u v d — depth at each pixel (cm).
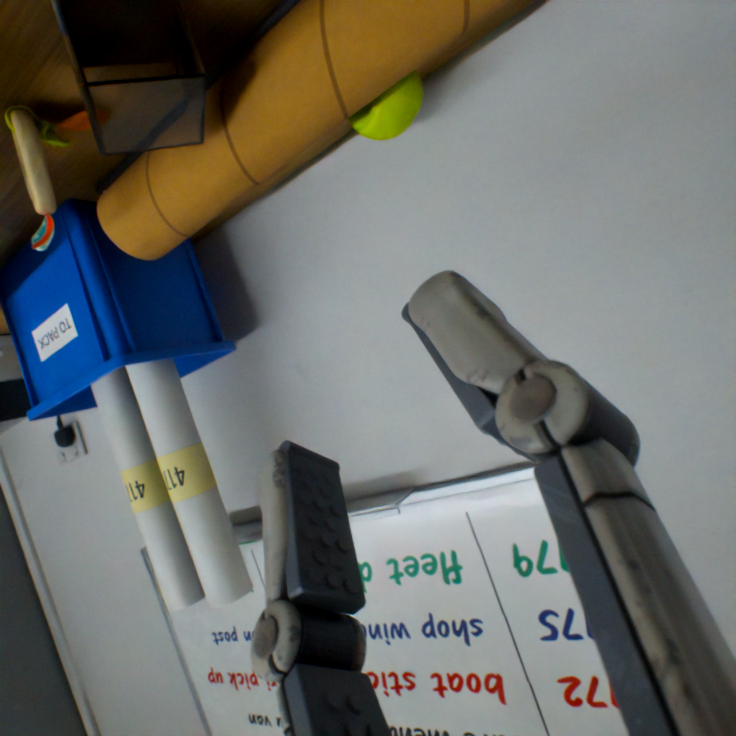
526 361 6.3
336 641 7.8
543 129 49.2
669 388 47.3
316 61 34.6
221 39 38.6
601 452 5.2
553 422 5.4
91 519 105.3
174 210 45.8
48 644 122.2
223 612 85.5
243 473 78.9
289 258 67.6
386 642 68.3
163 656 99.8
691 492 47.7
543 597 55.8
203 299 63.6
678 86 43.1
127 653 106.9
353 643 8.0
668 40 42.9
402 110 44.3
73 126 39.0
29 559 121.1
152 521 62.7
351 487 68.5
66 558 114.0
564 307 50.9
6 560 120.4
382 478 65.7
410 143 56.4
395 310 60.8
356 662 7.9
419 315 8.4
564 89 47.7
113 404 63.1
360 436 66.4
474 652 61.5
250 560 79.7
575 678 55.4
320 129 39.6
